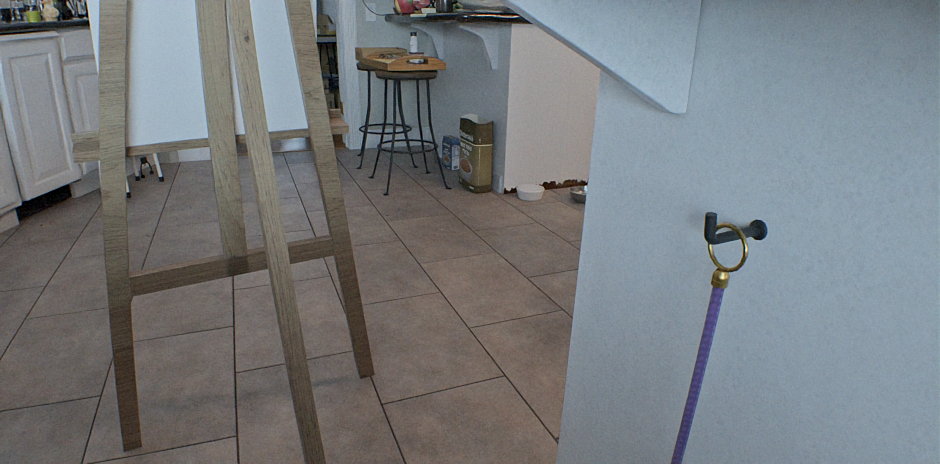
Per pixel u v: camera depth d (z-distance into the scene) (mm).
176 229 2342
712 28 402
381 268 2008
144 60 812
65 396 1261
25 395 1251
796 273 363
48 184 2447
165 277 981
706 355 412
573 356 660
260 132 651
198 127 906
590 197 585
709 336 405
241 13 625
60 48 2473
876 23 287
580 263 619
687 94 433
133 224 2391
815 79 330
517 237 2328
